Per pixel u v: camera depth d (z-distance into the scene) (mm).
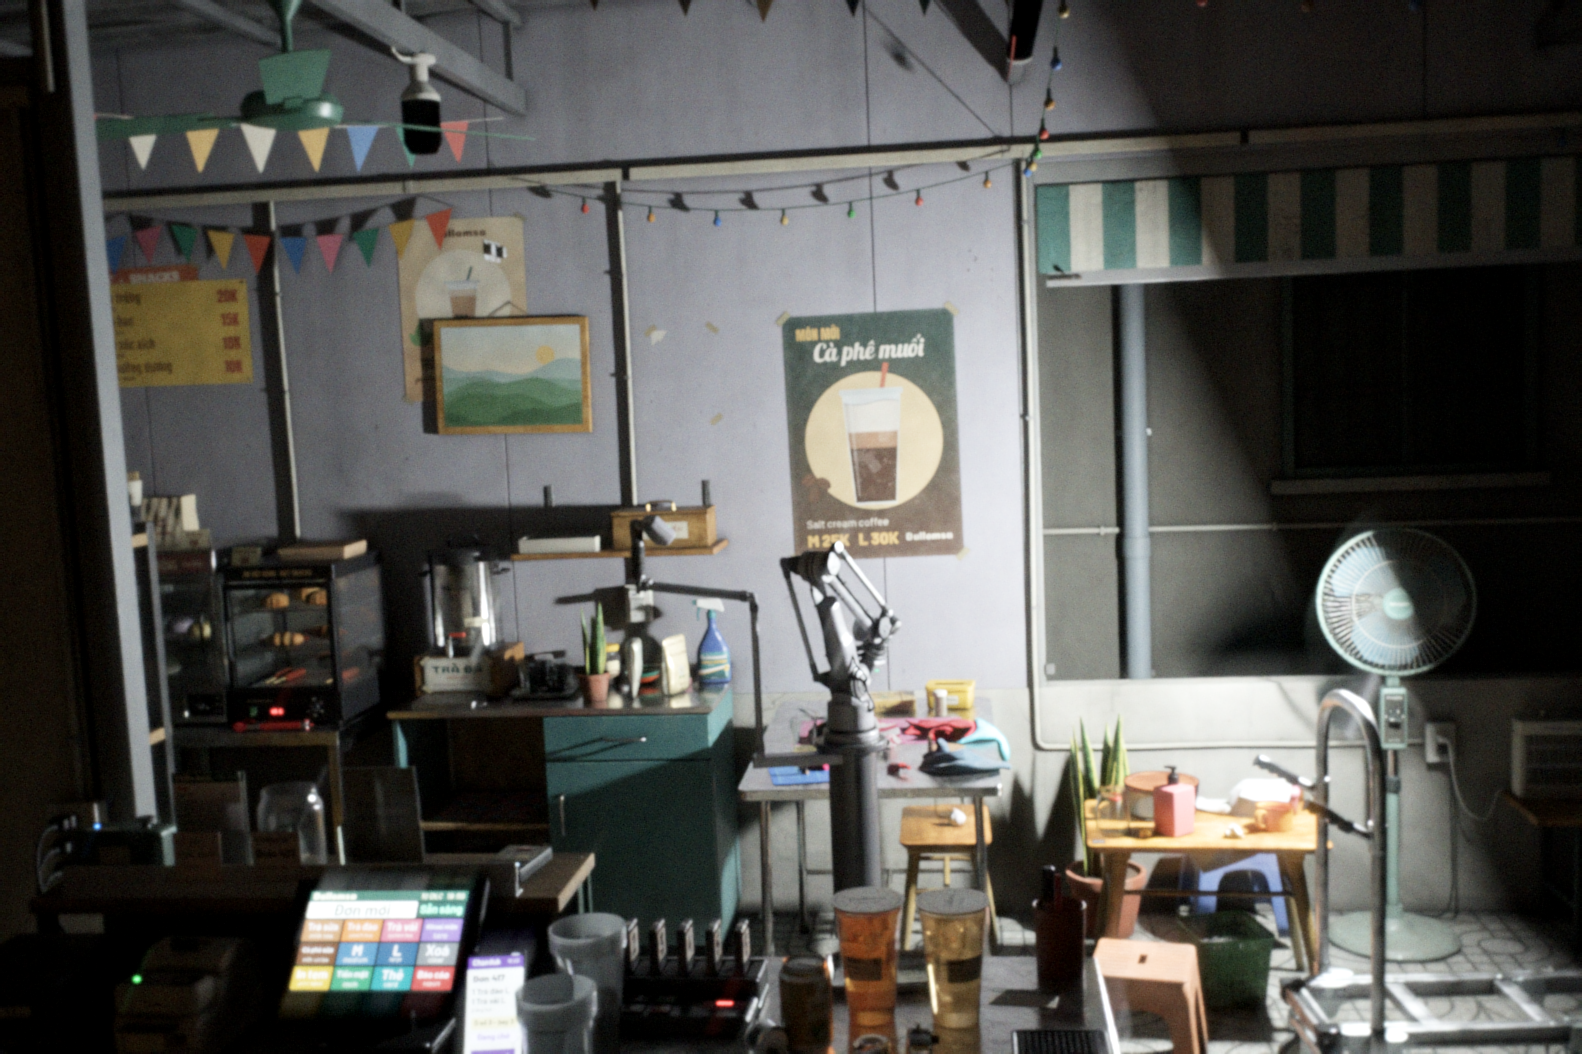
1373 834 3308
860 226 4853
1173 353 5664
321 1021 2108
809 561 3506
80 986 2014
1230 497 5698
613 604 5077
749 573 5015
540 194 4955
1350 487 5578
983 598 4939
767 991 2144
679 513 4772
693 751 4619
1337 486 5583
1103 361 5695
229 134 5047
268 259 5079
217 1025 2000
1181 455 5701
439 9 4759
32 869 2513
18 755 2494
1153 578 5762
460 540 5111
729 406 4962
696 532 4777
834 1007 2081
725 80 4850
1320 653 5724
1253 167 4704
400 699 5072
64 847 2416
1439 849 4865
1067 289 5681
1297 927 4414
